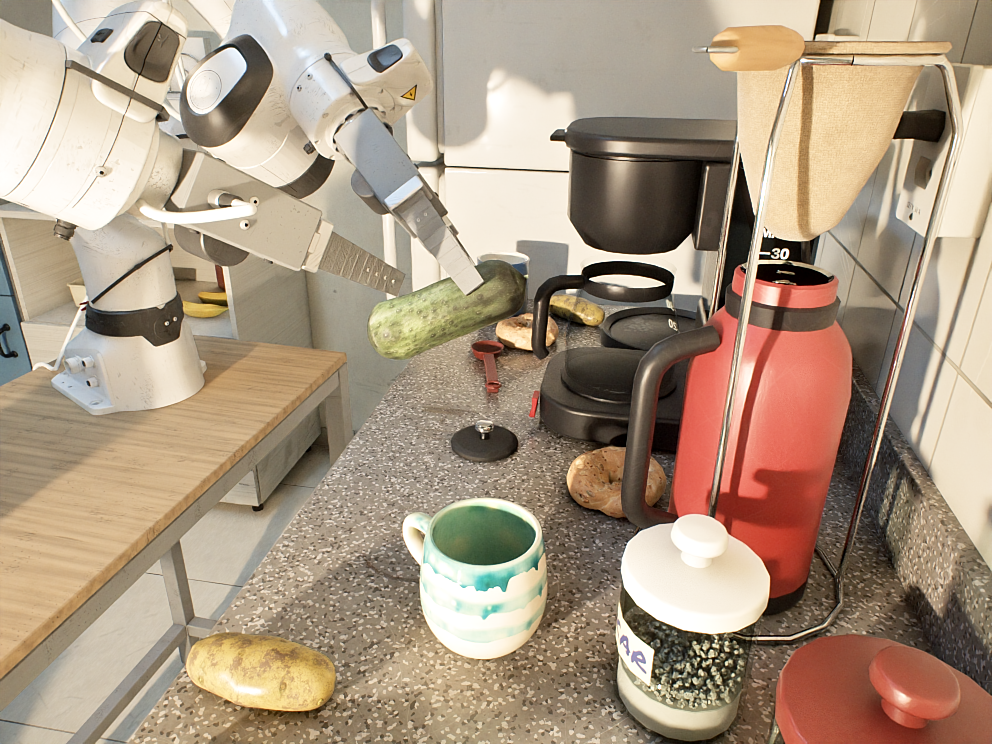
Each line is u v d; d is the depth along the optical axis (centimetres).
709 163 66.7
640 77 108.6
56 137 36.3
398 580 58.1
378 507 67.1
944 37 63.7
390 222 129.0
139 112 38.9
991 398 49.9
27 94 35.3
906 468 59.5
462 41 111.3
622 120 76.6
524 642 49.8
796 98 41.5
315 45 67.8
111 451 91.7
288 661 46.3
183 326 105.7
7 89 34.8
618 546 62.3
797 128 42.2
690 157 63.7
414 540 55.3
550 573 59.1
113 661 162.8
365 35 192.1
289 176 77.8
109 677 158.8
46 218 181.3
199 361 111.5
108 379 99.5
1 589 69.1
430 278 128.0
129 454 91.1
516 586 46.9
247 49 68.0
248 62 67.4
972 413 52.4
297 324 220.6
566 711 47.1
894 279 69.8
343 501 67.9
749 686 49.1
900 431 64.9
